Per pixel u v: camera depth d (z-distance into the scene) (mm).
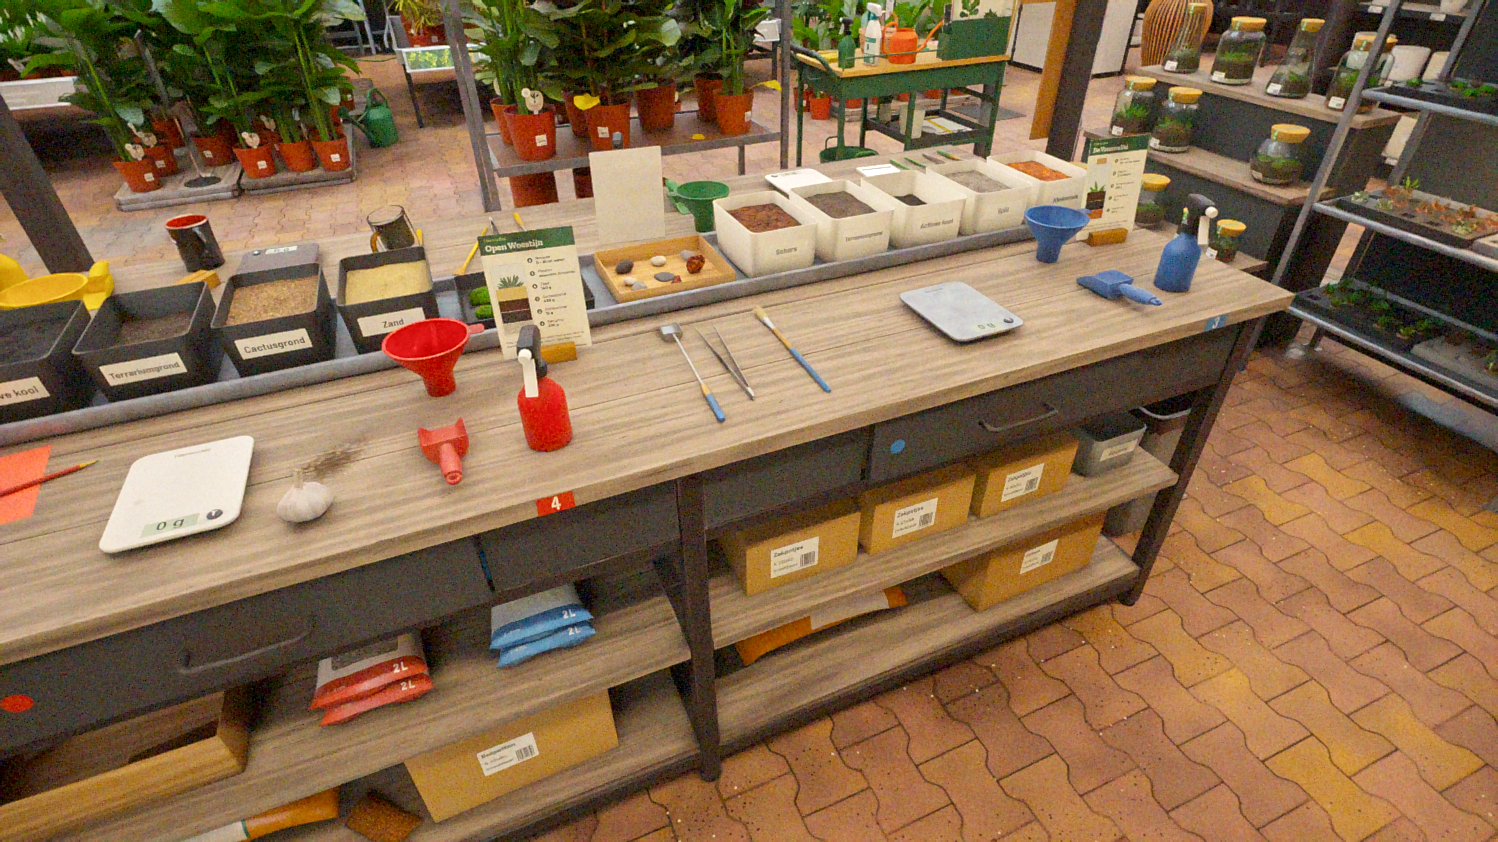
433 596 1043
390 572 993
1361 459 2511
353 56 8579
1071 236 1547
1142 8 10075
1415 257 2704
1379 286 2832
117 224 4374
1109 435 1821
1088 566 1932
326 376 1240
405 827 1396
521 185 3382
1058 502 1672
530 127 3033
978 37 3583
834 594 1463
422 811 1439
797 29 5973
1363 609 2000
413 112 6449
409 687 1257
